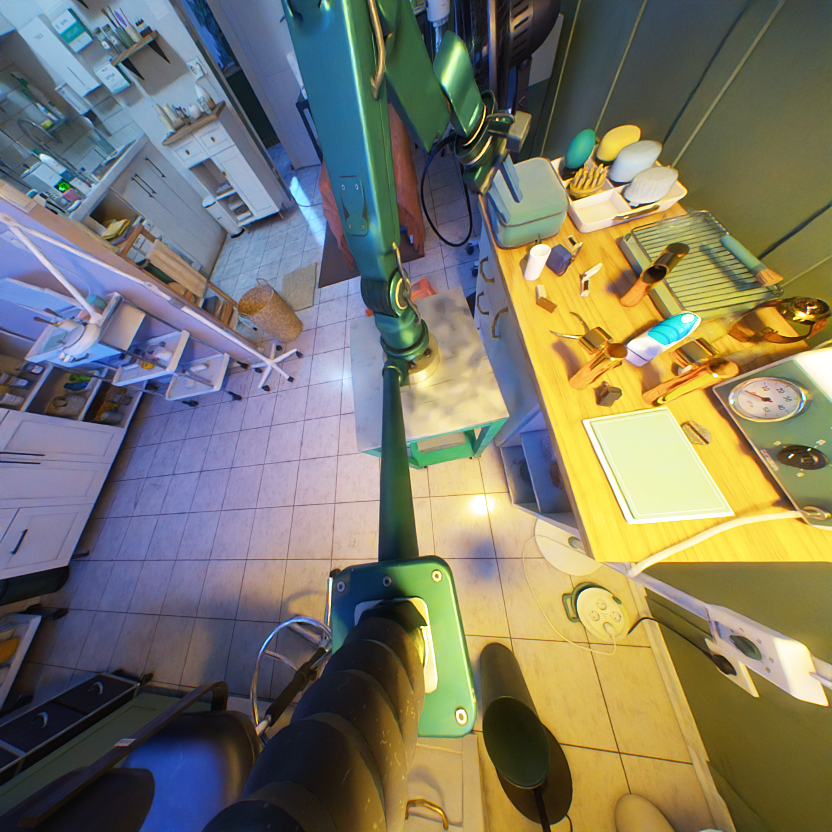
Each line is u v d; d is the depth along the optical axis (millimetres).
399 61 201
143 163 2155
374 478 1286
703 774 677
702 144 481
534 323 496
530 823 735
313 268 2184
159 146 2276
